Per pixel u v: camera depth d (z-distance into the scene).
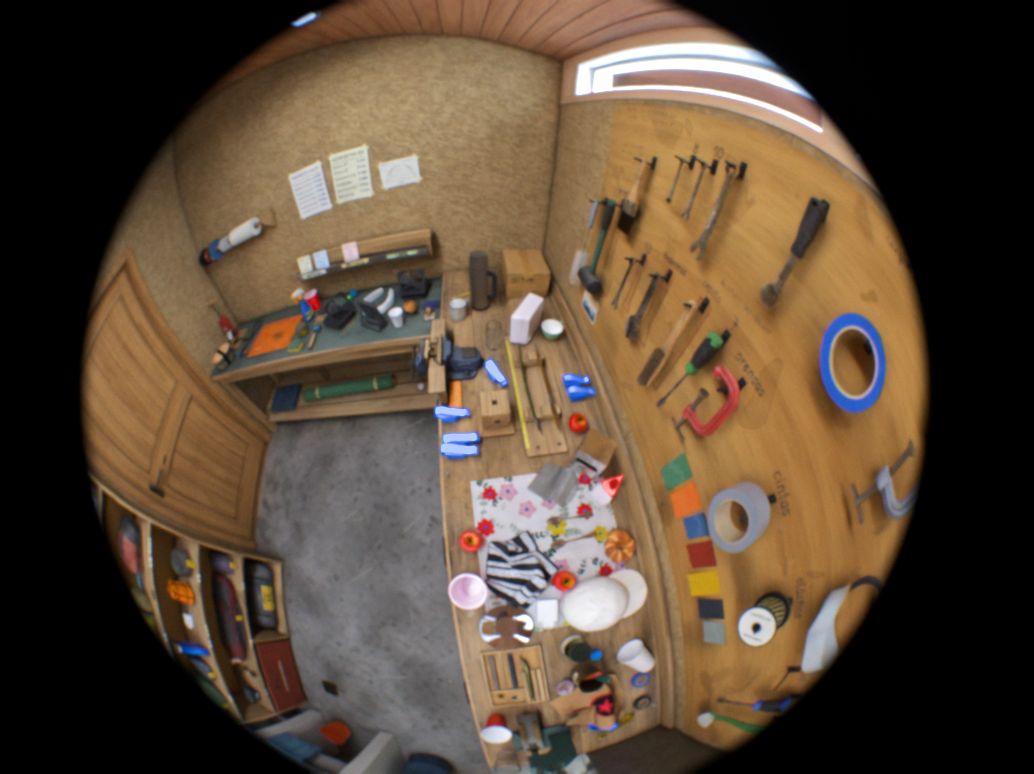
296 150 0.637
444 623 1.157
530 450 0.876
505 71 0.563
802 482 0.203
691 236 0.396
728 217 0.285
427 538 1.466
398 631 1.087
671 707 0.263
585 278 0.798
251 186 0.657
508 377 1.061
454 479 0.822
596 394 1.000
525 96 0.695
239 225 0.802
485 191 1.136
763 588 0.219
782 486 0.244
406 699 0.770
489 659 0.487
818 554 0.128
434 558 1.396
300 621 0.963
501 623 0.567
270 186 0.728
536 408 0.931
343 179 0.890
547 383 1.035
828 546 0.113
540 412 0.922
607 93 0.423
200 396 0.977
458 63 0.497
